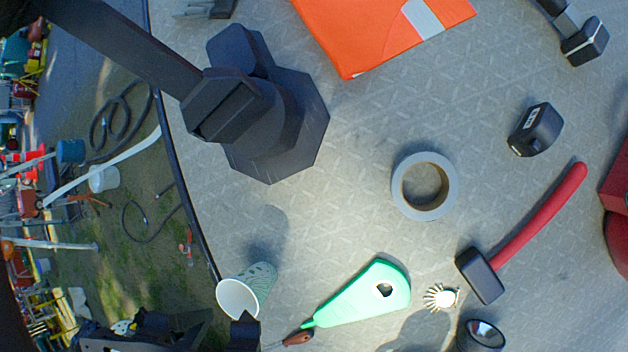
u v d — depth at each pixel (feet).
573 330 0.859
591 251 0.861
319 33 1.221
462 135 1.146
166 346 0.316
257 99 0.990
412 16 1.162
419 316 1.238
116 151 6.325
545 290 0.982
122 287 6.932
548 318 0.957
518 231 1.059
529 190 1.034
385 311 1.246
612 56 0.711
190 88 0.855
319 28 1.225
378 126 1.273
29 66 8.321
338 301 1.323
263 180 1.441
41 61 8.958
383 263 1.249
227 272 1.592
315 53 1.348
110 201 6.721
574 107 0.899
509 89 1.043
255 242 1.513
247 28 1.465
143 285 6.481
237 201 1.534
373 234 1.305
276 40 1.412
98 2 0.492
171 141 1.658
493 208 1.106
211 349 5.827
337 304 1.324
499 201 1.095
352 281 1.324
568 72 0.891
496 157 1.093
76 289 8.629
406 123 1.230
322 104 1.321
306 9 1.231
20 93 8.661
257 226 1.502
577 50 0.750
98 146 6.612
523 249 1.047
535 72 0.977
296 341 1.381
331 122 1.344
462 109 1.137
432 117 1.188
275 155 1.347
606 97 0.784
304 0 1.226
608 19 0.661
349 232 1.343
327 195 1.369
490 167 1.106
